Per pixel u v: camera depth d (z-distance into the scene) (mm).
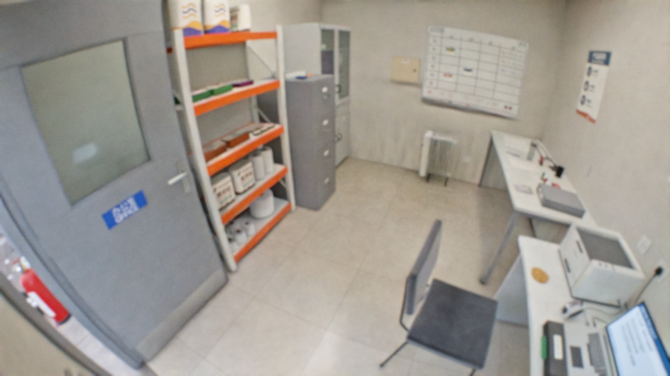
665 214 613
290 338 1559
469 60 2505
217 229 1780
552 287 922
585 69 1459
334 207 2812
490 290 1798
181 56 1155
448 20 2381
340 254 2222
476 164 3106
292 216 2683
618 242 851
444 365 1342
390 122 3359
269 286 1927
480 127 2855
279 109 2174
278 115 2349
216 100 1488
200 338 1503
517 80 2350
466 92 2712
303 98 2151
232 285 1919
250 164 2058
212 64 1769
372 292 1876
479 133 2897
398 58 2798
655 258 632
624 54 904
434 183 3231
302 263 2136
